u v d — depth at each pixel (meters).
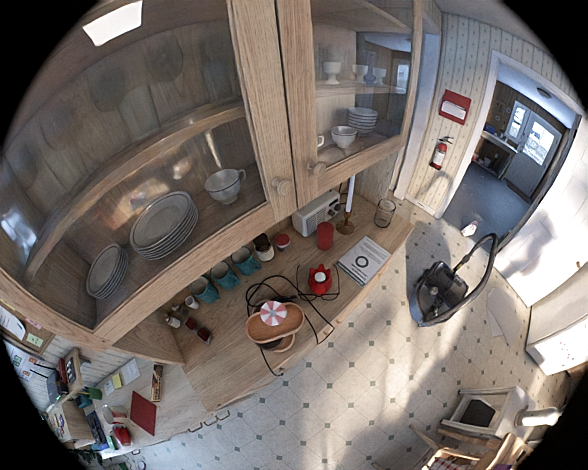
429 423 0.716
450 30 0.511
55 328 0.097
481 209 2.053
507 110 1.749
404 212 2.074
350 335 1.295
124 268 0.305
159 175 0.362
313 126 0.294
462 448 0.426
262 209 0.337
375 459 0.620
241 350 0.541
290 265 0.742
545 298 0.762
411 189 2.089
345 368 1.138
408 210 2.093
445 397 0.819
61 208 0.138
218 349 0.541
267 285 0.689
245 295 0.671
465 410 0.606
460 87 0.882
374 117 0.554
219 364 0.507
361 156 0.457
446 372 0.953
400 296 1.445
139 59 0.155
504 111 1.838
